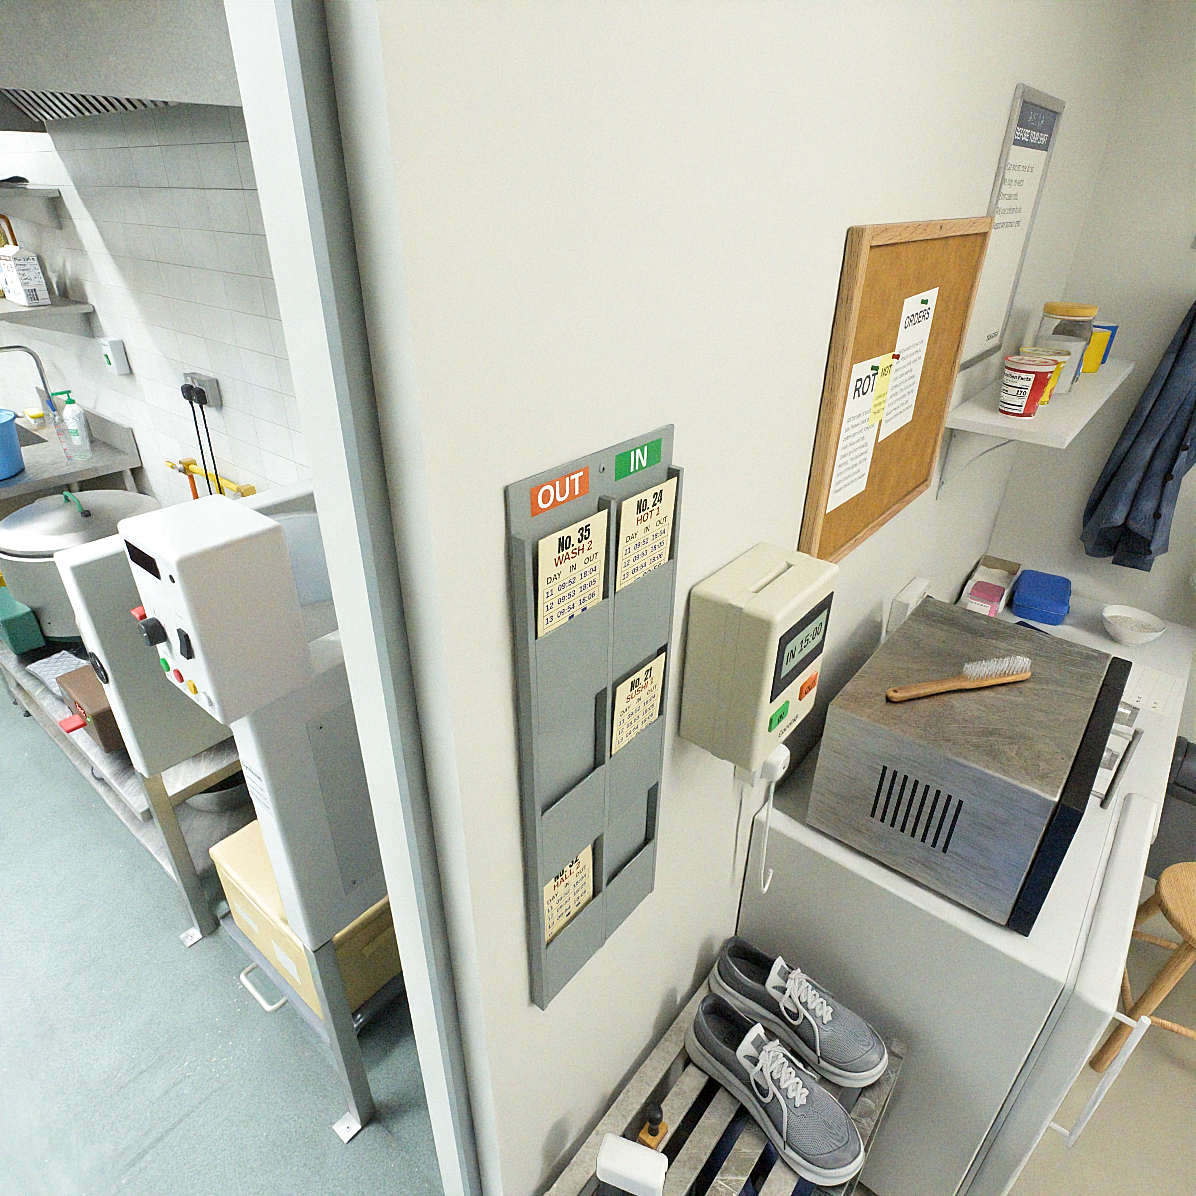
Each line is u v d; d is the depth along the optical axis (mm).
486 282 482
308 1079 1702
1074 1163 1570
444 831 679
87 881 2175
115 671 1569
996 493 2203
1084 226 1943
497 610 595
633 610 723
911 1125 1346
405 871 776
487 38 427
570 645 656
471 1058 860
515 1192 1011
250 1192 1509
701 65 578
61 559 1457
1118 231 1903
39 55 1231
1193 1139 1612
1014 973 1085
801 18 662
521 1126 956
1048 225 1647
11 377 3703
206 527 964
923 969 1193
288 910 1322
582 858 832
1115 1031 1701
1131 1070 1739
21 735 2741
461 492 524
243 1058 1741
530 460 569
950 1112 1271
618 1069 1183
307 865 1245
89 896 2129
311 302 505
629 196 562
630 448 657
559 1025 948
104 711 1911
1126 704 1255
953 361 1335
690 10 549
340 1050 1472
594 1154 1098
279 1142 1589
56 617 2368
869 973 1273
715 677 862
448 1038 832
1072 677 1226
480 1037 816
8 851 2267
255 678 1020
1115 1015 1051
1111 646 2014
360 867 1345
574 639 658
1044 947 1087
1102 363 1885
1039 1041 1115
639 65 527
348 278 455
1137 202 1859
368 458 508
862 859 1227
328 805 1236
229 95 1465
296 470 2164
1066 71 1375
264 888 1698
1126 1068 1742
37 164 2543
